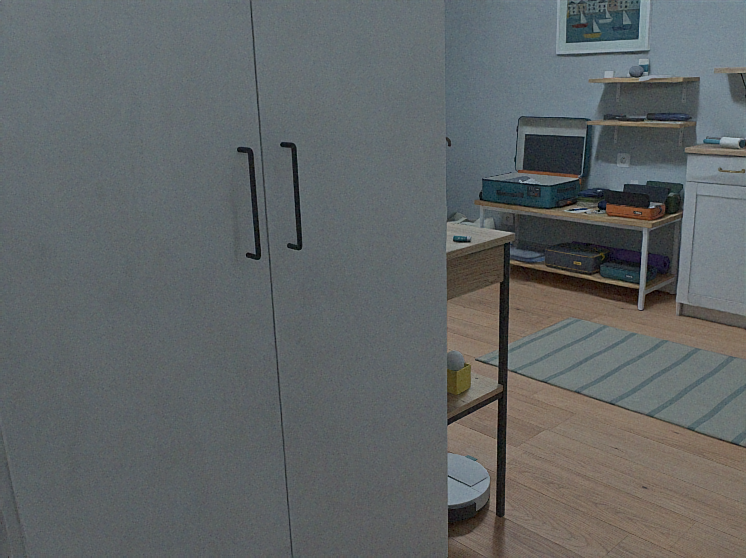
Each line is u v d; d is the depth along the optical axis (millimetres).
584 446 2584
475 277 1900
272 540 1479
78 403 1142
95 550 1206
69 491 1157
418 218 1610
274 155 1316
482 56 4925
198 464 1320
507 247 1964
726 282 3639
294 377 1442
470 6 4909
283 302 1390
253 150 1283
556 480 2378
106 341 1156
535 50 4616
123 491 1224
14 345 1058
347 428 1572
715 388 2989
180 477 1298
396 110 1505
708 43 3838
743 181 3469
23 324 1061
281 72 1294
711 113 3905
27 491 1109
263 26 1252
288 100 1315
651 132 4174
